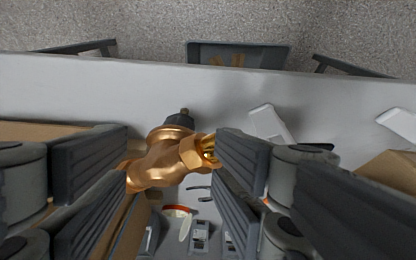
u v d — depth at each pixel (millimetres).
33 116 274
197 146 122
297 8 889
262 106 225
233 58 1078
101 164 56
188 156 120
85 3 922
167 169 130
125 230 324
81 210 53
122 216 305
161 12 933
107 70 208
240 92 221
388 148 285
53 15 971
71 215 50
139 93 230
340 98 220
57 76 218
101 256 246
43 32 1041
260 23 947
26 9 957
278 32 974
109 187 68
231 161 66
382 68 1093
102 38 1049
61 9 948
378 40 977
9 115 275
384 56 1039
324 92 214
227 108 241
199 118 258
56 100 247
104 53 977
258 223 51
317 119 247
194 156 118
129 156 293
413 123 198
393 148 285
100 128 65
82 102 247
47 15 973
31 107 260
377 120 232
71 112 263
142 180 142
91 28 1011
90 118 271
